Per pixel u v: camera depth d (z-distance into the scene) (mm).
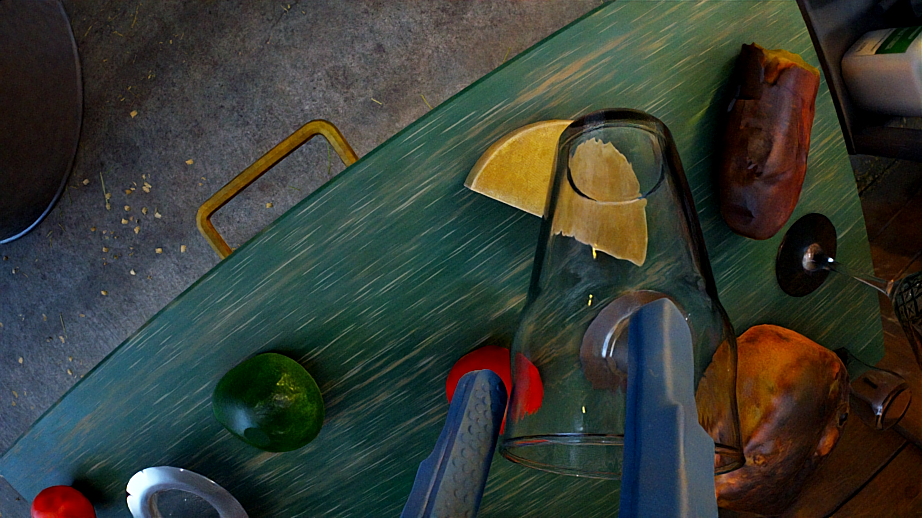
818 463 314
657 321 109
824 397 302
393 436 351
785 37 313
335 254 306
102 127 723
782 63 270
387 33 770
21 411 832
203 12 706
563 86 300
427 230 312
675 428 83
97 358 834
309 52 757
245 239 825
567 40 292
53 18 612
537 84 297
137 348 301
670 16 297
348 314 319
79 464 318
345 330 322
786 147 277
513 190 283
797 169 278
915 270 748
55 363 819
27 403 830
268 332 313
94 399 305
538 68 294
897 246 827
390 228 308
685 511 69
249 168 323
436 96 812
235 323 308
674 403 89
